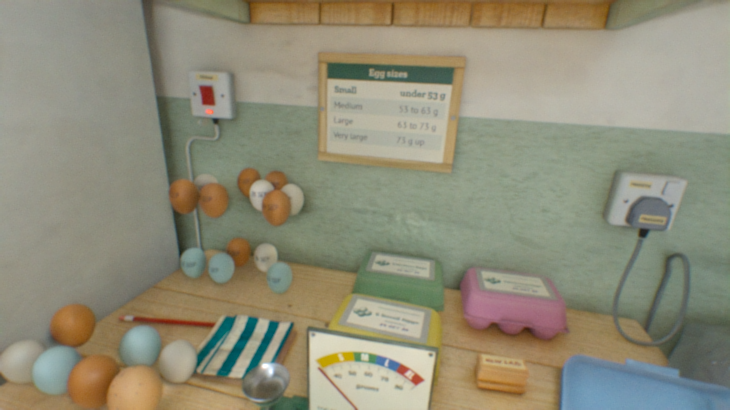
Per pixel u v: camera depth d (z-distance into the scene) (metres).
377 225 0.692
